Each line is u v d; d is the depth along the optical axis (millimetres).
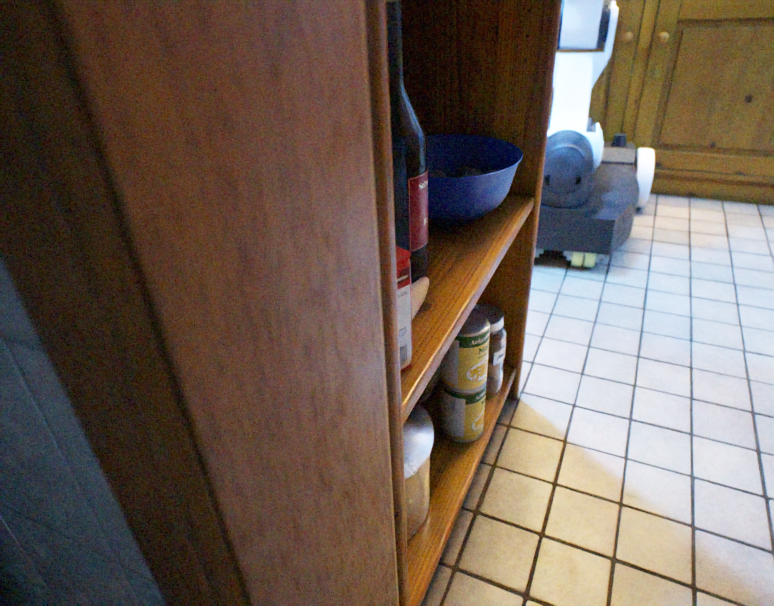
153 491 224
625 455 972
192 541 235
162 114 156
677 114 1846
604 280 1498
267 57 192
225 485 218
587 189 1452
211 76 170
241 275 202
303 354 255
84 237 156
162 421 193
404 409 474
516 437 1023
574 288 1468
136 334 173
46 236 163
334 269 267
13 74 134
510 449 998
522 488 923
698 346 1226
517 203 850
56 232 160
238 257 199
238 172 190
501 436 1026
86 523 375
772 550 806
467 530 861
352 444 330
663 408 1066
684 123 1850
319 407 281
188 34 159
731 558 798
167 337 175
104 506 343
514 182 873
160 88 153
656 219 1820
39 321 192
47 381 286
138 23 143
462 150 862
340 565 351
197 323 186
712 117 1807
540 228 1502
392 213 348
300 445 270
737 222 1769
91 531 379
